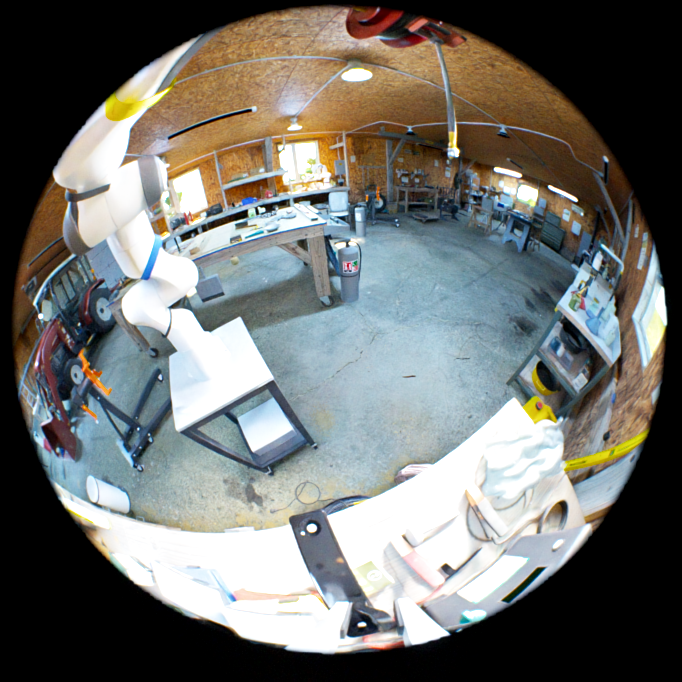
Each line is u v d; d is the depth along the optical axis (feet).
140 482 2.583
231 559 0.556
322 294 6.831
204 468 3.418
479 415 3.960
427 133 9.642
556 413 2.706
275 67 1.687
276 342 6.374
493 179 18.183
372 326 6.566
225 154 10.814
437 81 2.135
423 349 5.690
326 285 6.648
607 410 0.858
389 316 6.857
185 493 2.811
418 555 0.555
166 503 2.424
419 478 1.008
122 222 0.518
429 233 13.453
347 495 3.129
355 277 6.950
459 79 1.566
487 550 0.449
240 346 2.300
